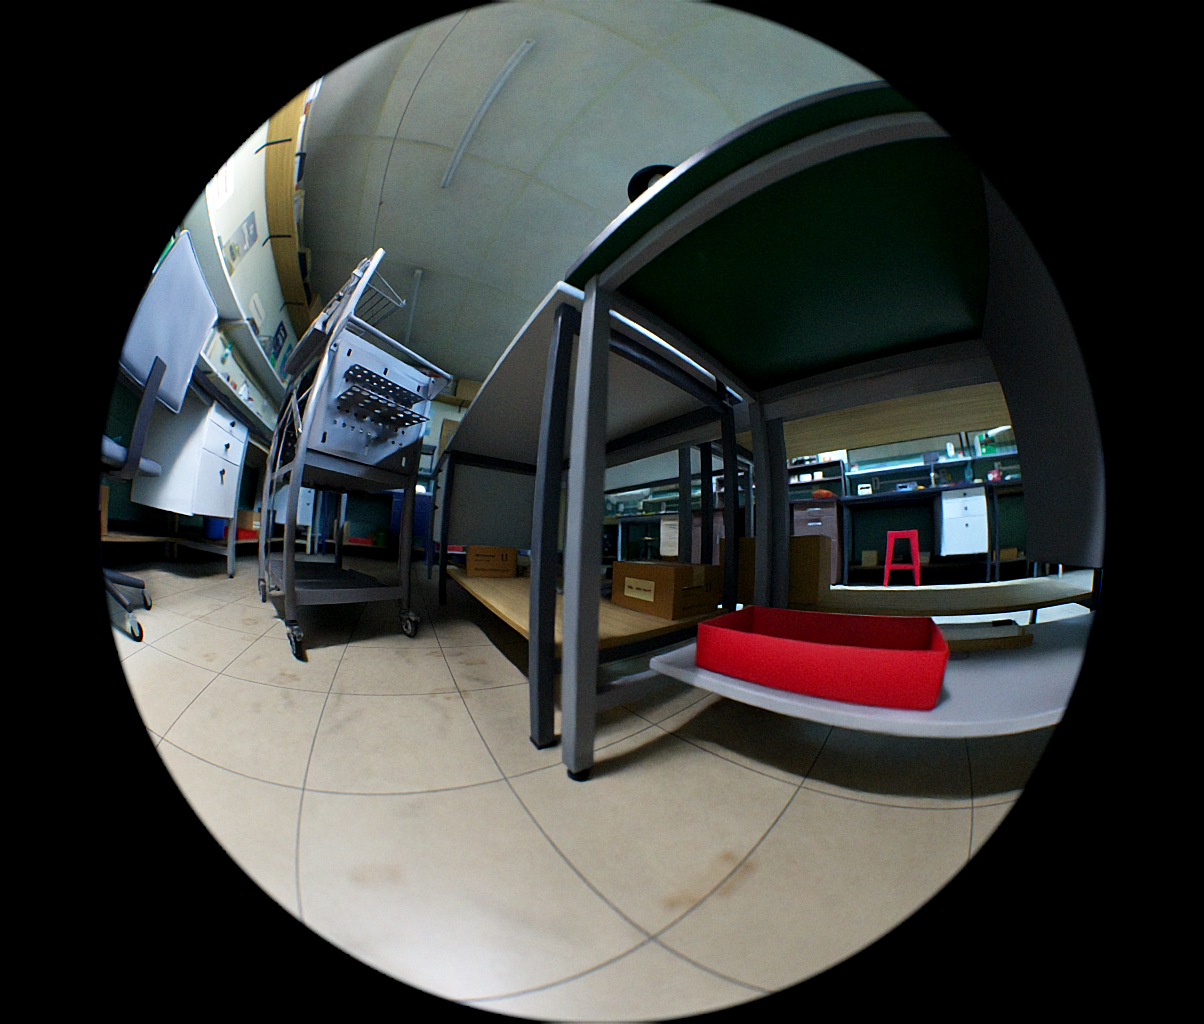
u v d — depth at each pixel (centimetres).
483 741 38.9
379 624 85.9
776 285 37.4
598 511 37.7
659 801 27.7
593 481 37.5
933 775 11.9
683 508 108.6
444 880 11.0
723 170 19.6
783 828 18.1
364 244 137.9
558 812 25.4
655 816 24.9
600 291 41.0
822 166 13.4
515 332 300.4
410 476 87.4
